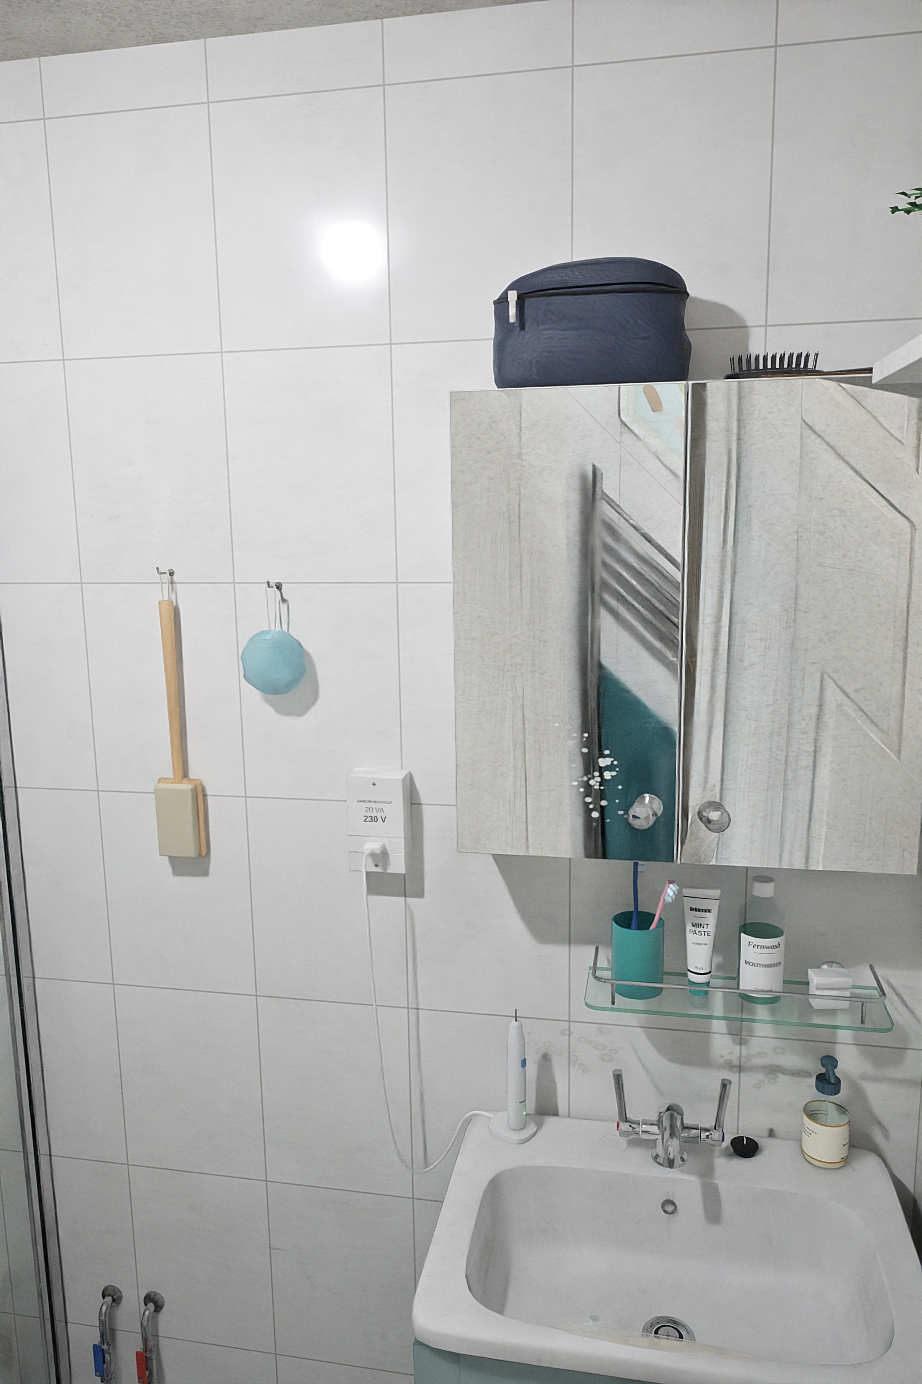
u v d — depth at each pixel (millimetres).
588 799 1321
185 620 1555
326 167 1398
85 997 1709
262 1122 1685
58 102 1454
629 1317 1353
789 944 1461
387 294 1412
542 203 1352
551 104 1329
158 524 1536
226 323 1463
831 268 1299
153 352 1491
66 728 1627
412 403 1431
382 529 1471
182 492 1520
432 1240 1306
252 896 1615
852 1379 1088
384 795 1491
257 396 1472
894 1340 1141
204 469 1507
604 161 1328
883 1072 1467
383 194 1389
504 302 1276
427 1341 1172
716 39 1279
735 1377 1099
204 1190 1730
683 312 1256
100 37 1390
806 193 1289
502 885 1530
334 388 1449
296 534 1497
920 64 1241
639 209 1330
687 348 1254
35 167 1477
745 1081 1510
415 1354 1187
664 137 1310
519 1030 1487
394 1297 1694
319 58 1375
